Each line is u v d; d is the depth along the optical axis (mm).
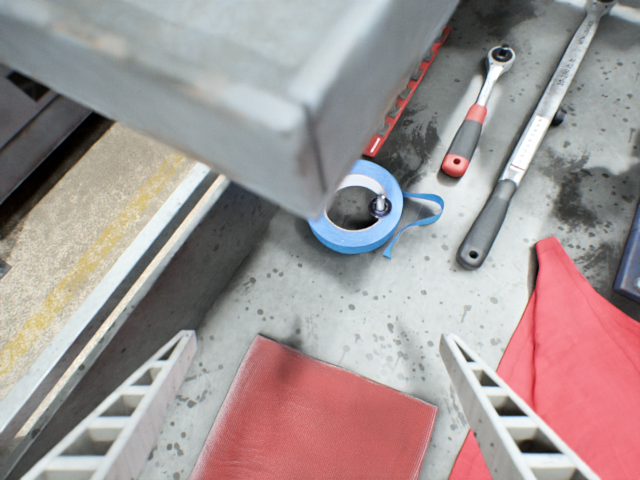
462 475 262
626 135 364
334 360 304
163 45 52
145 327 255
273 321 322
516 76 408
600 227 328
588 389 273
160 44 52
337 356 305
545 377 275
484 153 371
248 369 292
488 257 327
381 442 270
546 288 299
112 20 55
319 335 313
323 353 307
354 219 355
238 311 329
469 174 363
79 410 233
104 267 1360
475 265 310
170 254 248
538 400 270
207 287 309
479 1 464
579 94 390
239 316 327
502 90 402
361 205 361
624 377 274
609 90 388
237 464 265
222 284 332
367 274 331
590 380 276
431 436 275
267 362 290
